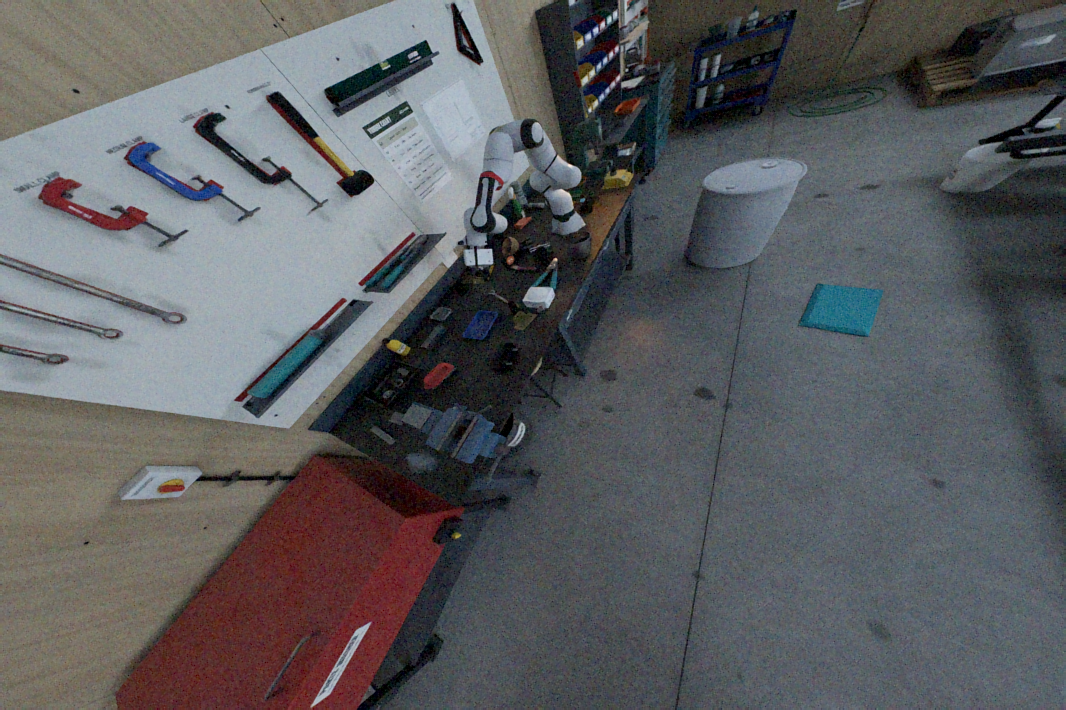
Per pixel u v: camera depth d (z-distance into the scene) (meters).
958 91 2.454
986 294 1.452
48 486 0.663
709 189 1.658
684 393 1.634
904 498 1.116
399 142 1.121
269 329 0.917
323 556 0.862
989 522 1.015
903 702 0.863
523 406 1.924
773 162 1.616
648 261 2.398
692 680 1.012
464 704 1.157
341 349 1.133
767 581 1.098
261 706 0.682
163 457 0.811
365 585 0.776
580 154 2.034
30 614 0.686
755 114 3.303
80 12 0.560
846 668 0.929
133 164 0.625
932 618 0.934
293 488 1.060
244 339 0.870
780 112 3.184
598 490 1.473
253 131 0.776
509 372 1.080
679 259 2.296
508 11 1.469
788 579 1.084
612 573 1.257
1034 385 1.193
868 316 1.544
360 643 0.824
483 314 1.342
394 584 0.889
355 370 1.247
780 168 1.568
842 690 0.907
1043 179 1.728
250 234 0.822
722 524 1.239
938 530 1.041
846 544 1.091
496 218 1.049
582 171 2.118
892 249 1.764
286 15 0.799
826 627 0.990
